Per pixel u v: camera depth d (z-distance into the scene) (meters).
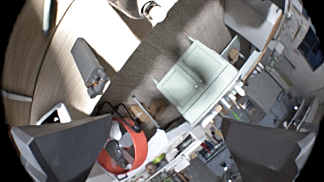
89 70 0.165
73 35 0.184
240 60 5.248
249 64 2.205
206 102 1.571
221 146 7.382
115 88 1.581
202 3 1.501
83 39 0.198
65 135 0.056
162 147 1.671
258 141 0.063
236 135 0.085
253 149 0.066
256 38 1.779
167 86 1.801
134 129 1.462
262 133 0.061
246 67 2.225
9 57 0.096
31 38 0.127
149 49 1.518
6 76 0.102
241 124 0.081
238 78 1.508
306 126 2.236
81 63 0.176
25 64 0.140
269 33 1.470
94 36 0.214
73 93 0.259
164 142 1.656
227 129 0.098
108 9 0.196
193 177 5.756
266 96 6.362
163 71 2.015
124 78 1.572
